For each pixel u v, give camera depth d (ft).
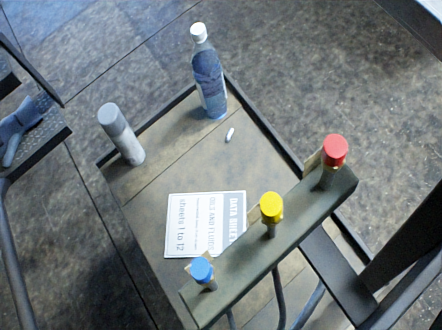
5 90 2.175
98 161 2.914
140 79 5.398
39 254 4.628
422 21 0.937
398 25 5.333
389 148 4.677
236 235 2.670
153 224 2.774
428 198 1.133
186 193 2.813
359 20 5.418
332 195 1.335
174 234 2.714
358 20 5.419
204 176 2.865
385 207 4.428
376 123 4.810
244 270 1.275
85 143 5.117
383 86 4.992
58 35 5.909
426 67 5.045
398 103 4.885
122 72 5.480
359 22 5.405
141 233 2.759
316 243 1.386
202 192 2.823
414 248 1.381
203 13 5.729
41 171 5.040
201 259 1.034
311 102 4.996
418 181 4.499
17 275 2.268
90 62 5.621
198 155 2.930
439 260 1.048
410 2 0.936
